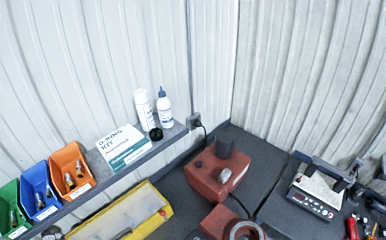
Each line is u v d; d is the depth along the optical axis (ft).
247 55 3.878
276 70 3.524
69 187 1.450
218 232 2.262
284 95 3.682
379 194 2.438
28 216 1.032
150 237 2.513
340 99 2.686
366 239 1.769
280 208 2.912
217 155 3.254
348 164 3.013
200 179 2.915
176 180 3.596
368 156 2.531
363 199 2.604
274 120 4.161
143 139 2.115
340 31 2.114
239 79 4.433
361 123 2.488
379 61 1.772
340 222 2.351
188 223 2.783
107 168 1.838
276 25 2.992
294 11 2.544
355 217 2.269
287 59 3.162
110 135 2.173
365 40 1.825
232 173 2.991
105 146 1.994
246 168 3.274
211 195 2.888
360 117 2.469
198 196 3.270
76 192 1.409
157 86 2.728
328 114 3.034
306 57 2.880
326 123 3.150
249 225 2.200
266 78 3.829
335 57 2.425
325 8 2.089
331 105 2.903
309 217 2.630
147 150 2.108
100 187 1.619
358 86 2.258
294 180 3.081
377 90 1.999
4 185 1.051
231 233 2.102
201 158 3.307
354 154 2.820
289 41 2.976
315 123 3.355
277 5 2.730
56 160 1.648
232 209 3.002
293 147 4.051
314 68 2.854
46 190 1.351
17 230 0.826
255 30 3.396
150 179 3.390
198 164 3.086
